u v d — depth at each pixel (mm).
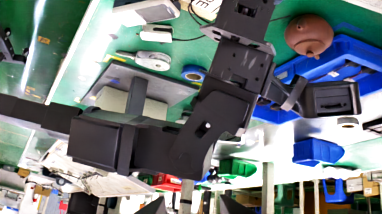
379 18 583
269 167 1557
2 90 4223
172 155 279
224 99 276
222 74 293
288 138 1224
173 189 2380
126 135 278
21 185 12440
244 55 292
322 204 6251
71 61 967
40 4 2347
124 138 277
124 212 2884
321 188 6138
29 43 2906
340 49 627
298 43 589
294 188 5444
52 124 323
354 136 1106
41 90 3915
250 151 1454
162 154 287
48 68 3302
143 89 929
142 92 924
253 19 238
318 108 267
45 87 3797
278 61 768
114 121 287
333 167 1485
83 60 947
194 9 657
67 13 2382
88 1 2212
